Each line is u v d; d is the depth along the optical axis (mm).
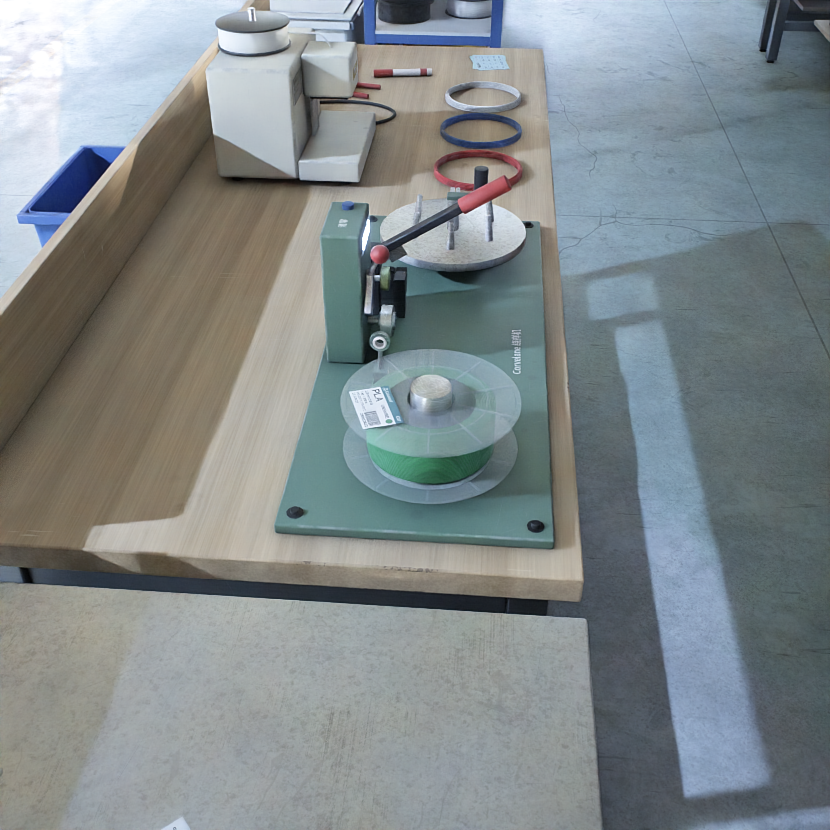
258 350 1343
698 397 2699
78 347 1349
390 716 870
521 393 1239
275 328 1388
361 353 1280
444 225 1512
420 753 840
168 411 1231
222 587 1114
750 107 4522
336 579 1031
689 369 2808
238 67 1660
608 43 5312
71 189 2442
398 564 1019
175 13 5784
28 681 900
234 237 1614
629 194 3759
